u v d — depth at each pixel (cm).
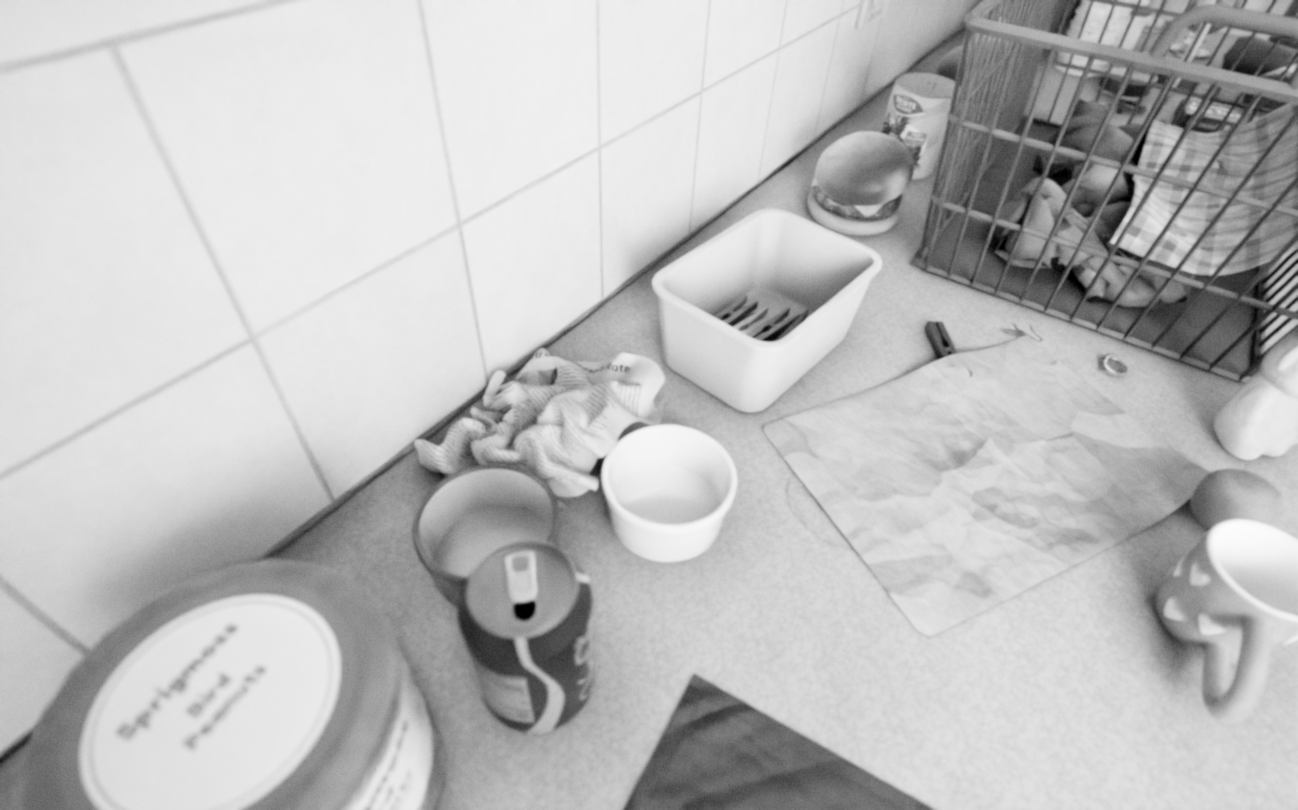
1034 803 37.4
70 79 27.0
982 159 61.6
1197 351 64.4
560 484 49.4
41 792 24.7
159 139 30.4
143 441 35.9
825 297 64.6
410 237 44.2
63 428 32.5
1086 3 109.0
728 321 62.0
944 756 38.9
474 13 40.6
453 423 55.3
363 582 45.2
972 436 56.2
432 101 41.0
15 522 32.6
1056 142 57.4
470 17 40.5
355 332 44.0
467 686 40.8
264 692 27.3
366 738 26.5
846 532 49.0
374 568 46.0
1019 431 56.7
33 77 26.1
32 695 37.2
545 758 38.1
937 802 37.3
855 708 40.6
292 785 25.1
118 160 29.5
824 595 45.7
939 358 62.5
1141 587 47.0
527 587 33.1
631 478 51.2
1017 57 81.2
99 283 31.0
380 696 27.6
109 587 38.0
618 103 55.4
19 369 29.9
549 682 34.1
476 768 37.7
